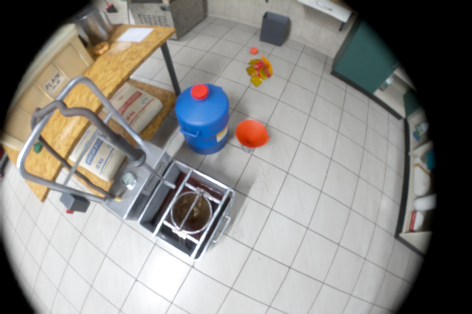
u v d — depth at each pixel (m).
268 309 1.013
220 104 0.918
